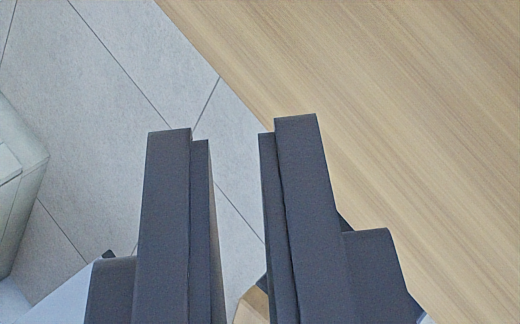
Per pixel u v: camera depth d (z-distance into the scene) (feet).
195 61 4.594
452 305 1.075
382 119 1.037
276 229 0.264
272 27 1.090
